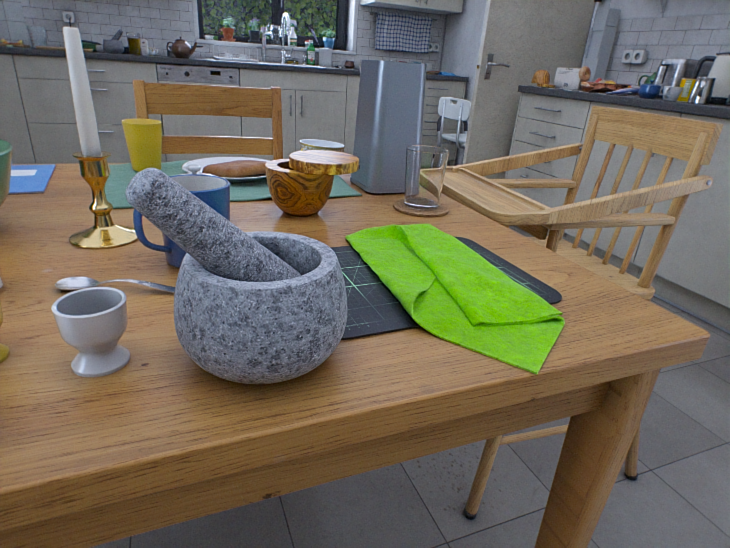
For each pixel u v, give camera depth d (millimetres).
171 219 309
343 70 3994
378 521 1113
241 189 880
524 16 2990
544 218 864
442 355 425
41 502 281
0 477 277
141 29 3860
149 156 938
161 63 3574
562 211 873
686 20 2617
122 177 900
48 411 329
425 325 460
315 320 344
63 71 3310
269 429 327
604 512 1178
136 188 295
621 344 464
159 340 417
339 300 367
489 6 2879
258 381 350
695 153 964
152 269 548
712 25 2498
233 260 341
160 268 552
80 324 342
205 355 339
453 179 1122
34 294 476
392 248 642
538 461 1318
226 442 315
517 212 852
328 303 353
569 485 611
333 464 418
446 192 1010
